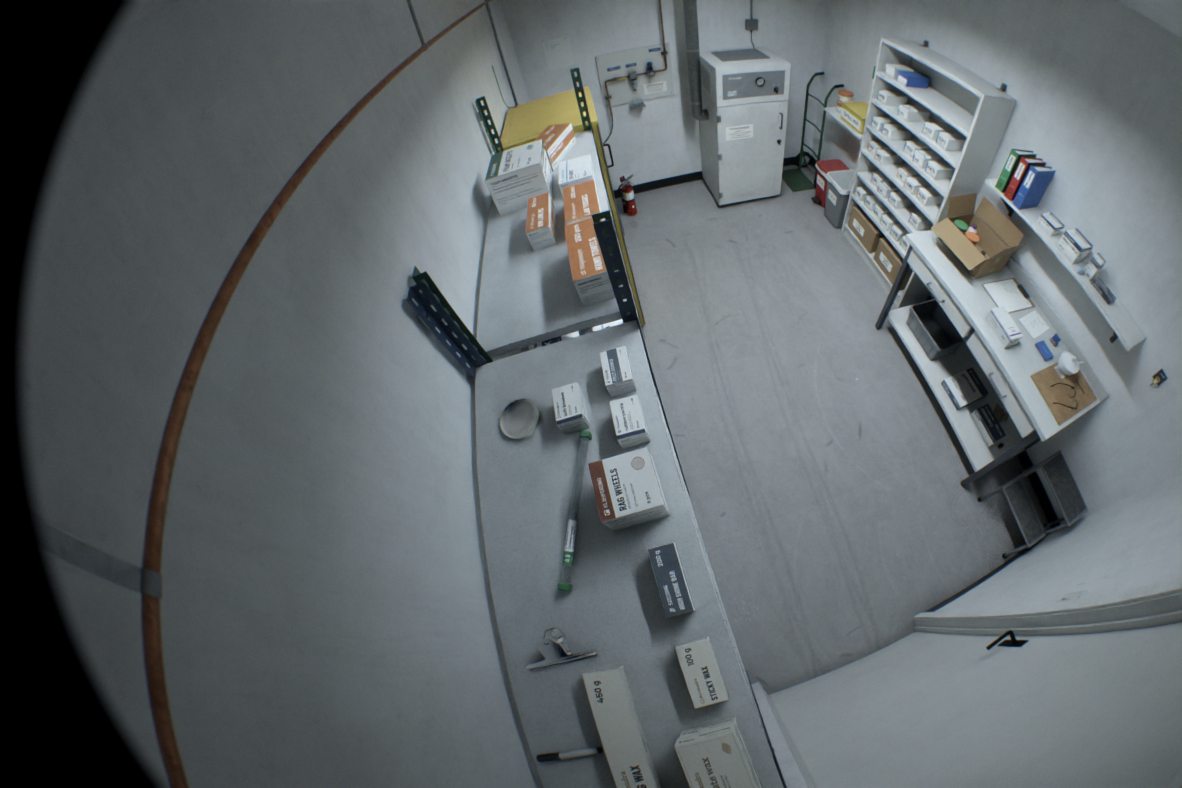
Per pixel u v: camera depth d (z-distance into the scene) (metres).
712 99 2.844
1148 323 1.189
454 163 1.078
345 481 0.421
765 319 3.022
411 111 0.773
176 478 0.148
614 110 3.113
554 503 0.782
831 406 2.635
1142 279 1.170
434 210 0.905
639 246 3.499
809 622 1.954
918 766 0.582
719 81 2.625
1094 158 1.215
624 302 0.958
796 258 3.347
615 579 0.703
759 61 2.617
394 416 0.593
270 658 0.181
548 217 1.147
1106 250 1.341
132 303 0.109
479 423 0.881
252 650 0.164
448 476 0.727
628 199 3.571
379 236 0.627
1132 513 1.143
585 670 0.609
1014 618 1.062
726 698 0.550
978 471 2.088
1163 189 0.902
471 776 0.357
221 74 0.167
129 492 0.087
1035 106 1.418
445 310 0.858
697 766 0.449
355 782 0.178
